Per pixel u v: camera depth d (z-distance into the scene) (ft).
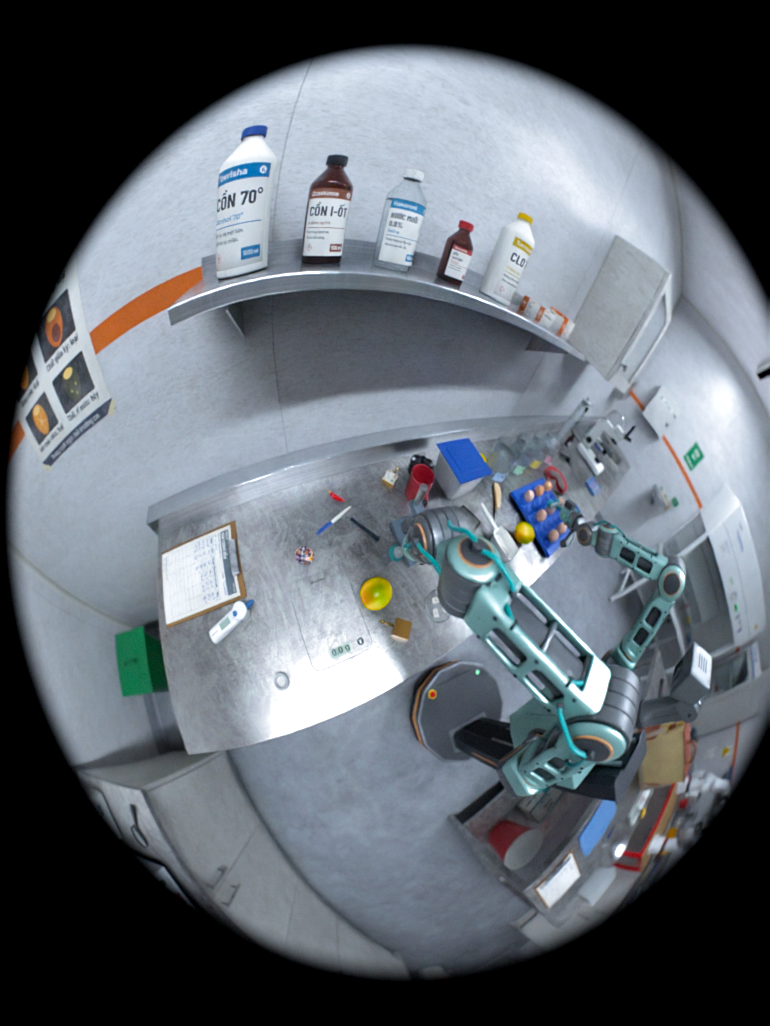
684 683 0.455
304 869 1.280
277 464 2.121
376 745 3.412
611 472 5.169
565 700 0.558
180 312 0.433
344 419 2.317
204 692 1.144
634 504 6.894
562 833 2.156
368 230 0.983
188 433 1.352
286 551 2.006
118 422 0.735
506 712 4.226
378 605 1.831
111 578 1.348
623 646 1.487
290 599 1.815
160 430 1.122
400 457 2.950
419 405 2.696
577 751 0.446
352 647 1.727
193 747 0.826
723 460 2.577
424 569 2.302
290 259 0.897
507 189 0.819
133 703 1.334
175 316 0.426
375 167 0.585
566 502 2.308
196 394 1.195
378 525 2.405
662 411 4.596
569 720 0.547
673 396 4.145
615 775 0.647
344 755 3.153
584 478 4.260
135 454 1.024
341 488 2.501
